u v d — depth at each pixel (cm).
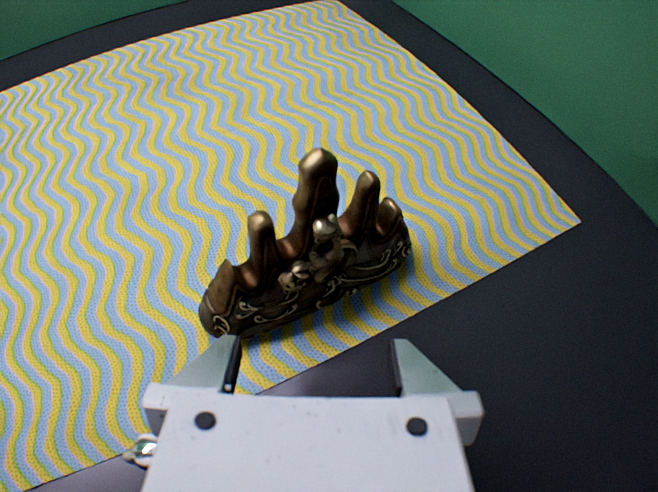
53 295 24.4
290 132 34.4
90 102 35.9
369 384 23.0
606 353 24.6
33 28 40.9
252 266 22.0
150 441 16.8
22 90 37.2
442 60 43.5
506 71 41.1
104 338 23.2
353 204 22.3
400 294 26.3
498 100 39.9
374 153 33.6
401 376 16.0
